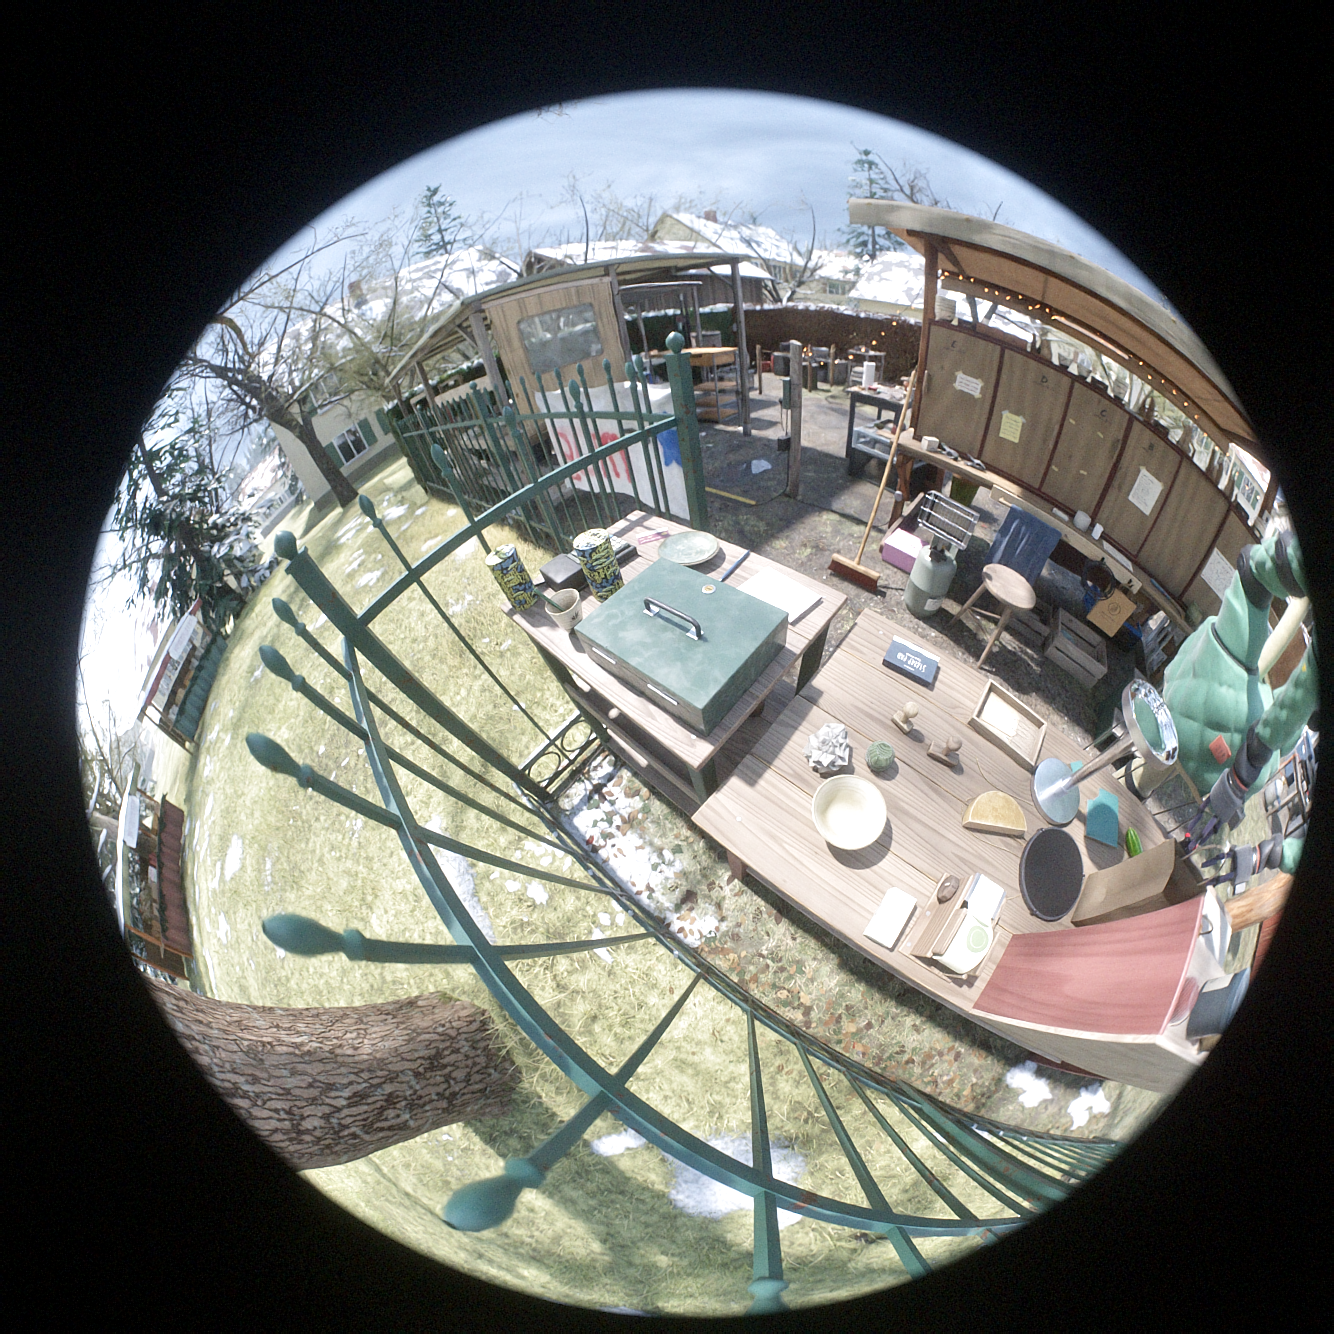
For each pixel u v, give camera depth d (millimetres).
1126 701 305
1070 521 1116
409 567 671
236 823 1551
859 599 2002
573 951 485
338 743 1838
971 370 1005
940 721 645
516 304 1862
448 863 1409
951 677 693
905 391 2463
